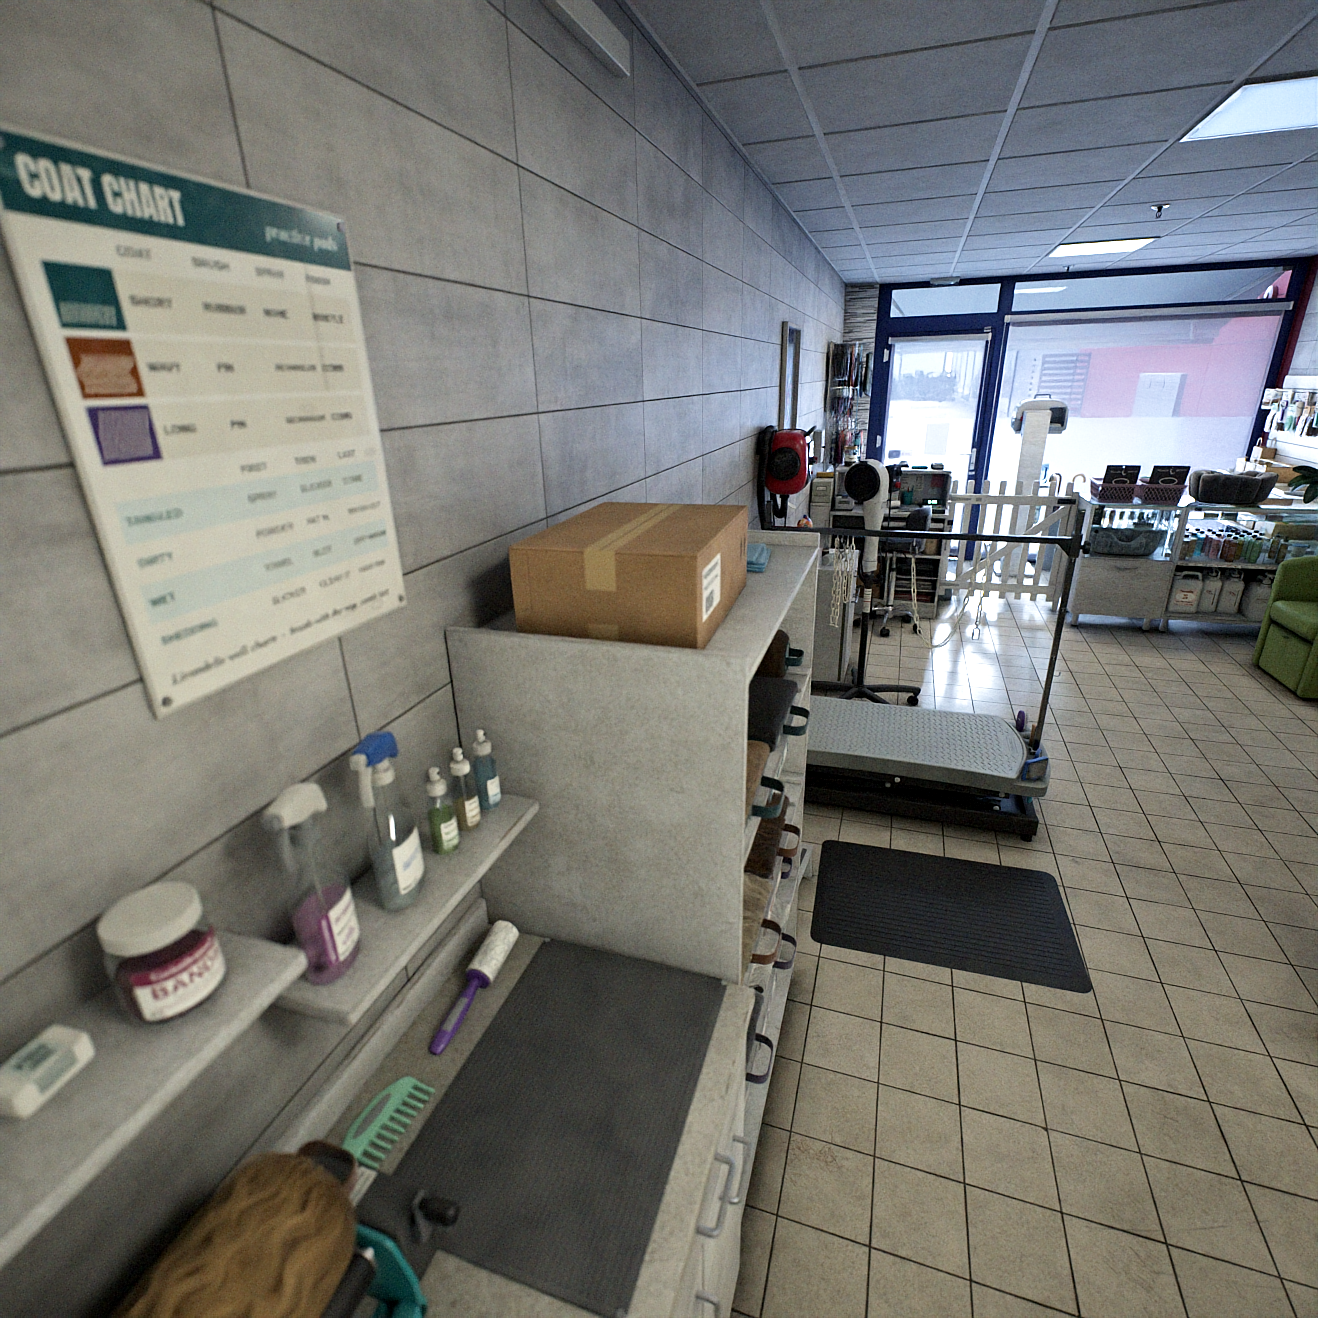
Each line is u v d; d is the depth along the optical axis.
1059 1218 1.608
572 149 1.385
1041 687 4.277
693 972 1.223
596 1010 1.138
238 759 0.793
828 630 4.160
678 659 1.015
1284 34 1.770
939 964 2.301
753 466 3.337
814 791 3.121
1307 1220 1.592
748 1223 1.615
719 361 2.577
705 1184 0.899
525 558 1.085
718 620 1.188
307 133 0.800
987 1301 1.468
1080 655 4.735
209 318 0.704
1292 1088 1.881
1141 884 2.634
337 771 0.941
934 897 2.583
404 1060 1.066
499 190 1.165
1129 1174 1.692
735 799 1.069
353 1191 0.781
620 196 1.620
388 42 0.903
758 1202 1.655
